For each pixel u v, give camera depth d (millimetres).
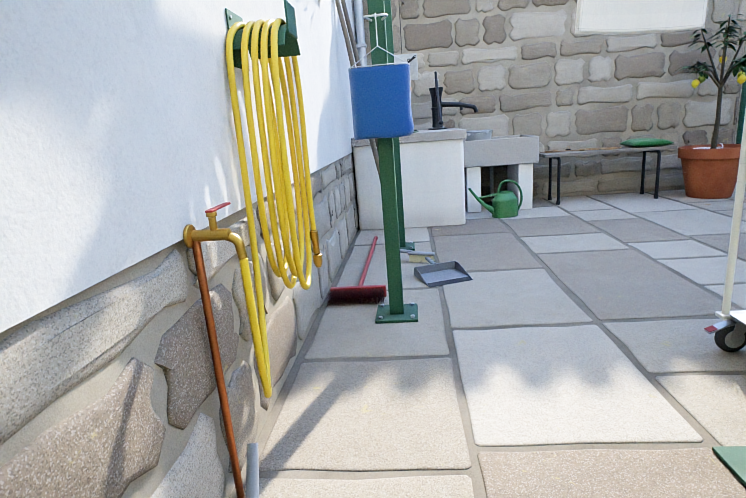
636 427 1202
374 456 1170
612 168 4438
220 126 1107
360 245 3280
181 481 856
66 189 604
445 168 3557
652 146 3997
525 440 1186
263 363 996
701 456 1088
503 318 1910
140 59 788
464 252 2898
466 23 4204
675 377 1407
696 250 2588
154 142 817
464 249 2964
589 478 1048
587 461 1099
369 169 3598
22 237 532
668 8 1846
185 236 895
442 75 4342
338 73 3082
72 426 601
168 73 879
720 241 2718
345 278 2574
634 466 1073
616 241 2883
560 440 1176
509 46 4241
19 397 527
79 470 604
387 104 1658
